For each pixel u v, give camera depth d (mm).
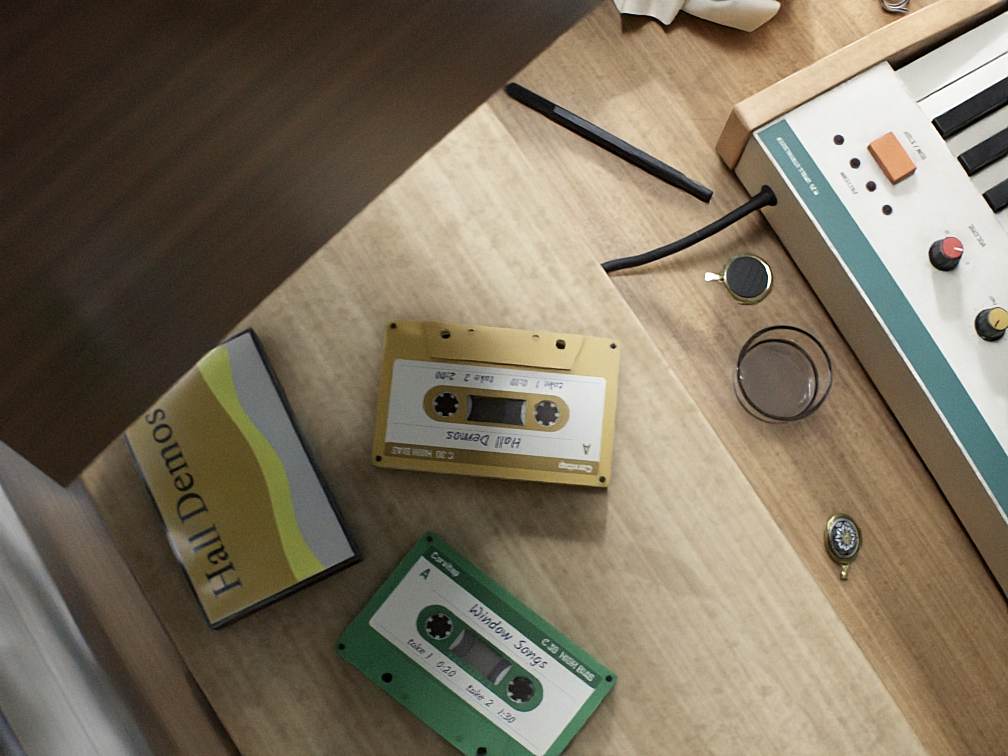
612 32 747
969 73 699
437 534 517
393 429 516
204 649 504
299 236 254
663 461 525
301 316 535
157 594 509
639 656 507
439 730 487
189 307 235
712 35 748
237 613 494
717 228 685
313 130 220
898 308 646
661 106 737
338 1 191
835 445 695
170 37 160
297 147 220
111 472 519
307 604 509
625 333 536
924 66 696
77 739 443
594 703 494
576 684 495
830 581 679
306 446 509
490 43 258
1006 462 630
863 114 670
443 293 539
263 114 200
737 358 705
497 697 493
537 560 515
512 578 513
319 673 503
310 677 503
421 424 517
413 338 523
